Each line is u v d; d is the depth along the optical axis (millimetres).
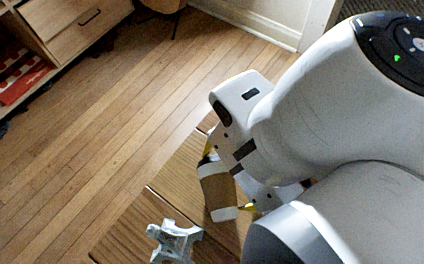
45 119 1501
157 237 313
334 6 1285
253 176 272
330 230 135
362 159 179
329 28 1446
